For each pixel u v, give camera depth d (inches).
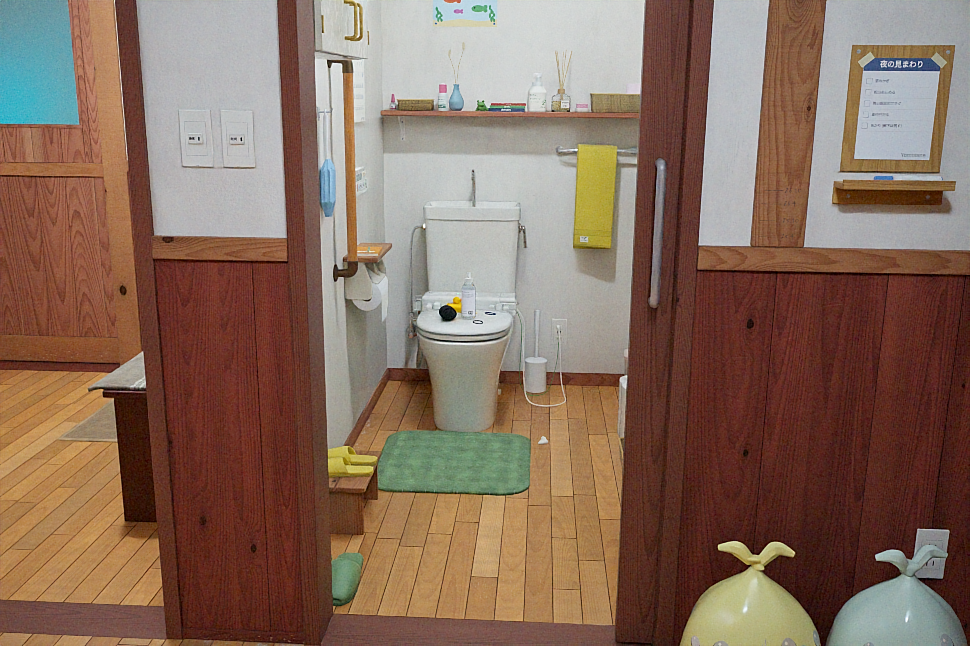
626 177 159.65
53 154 170.16
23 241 174.43
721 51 74.63
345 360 133.35
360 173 134.07
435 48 156.55
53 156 170.25
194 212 80.40
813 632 75.28
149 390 83.93
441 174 161.47
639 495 85.88
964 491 81.76
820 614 85.40
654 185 79.14
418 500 120.88
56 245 174.21
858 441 81.28
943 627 73.44
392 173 161.95
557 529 113.22
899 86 74.15
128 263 168.66
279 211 79.92
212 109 78.21
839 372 79.93
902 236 77.19
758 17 73.85
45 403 156.59
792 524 83.48
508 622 93.31
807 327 79.18
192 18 76.55
